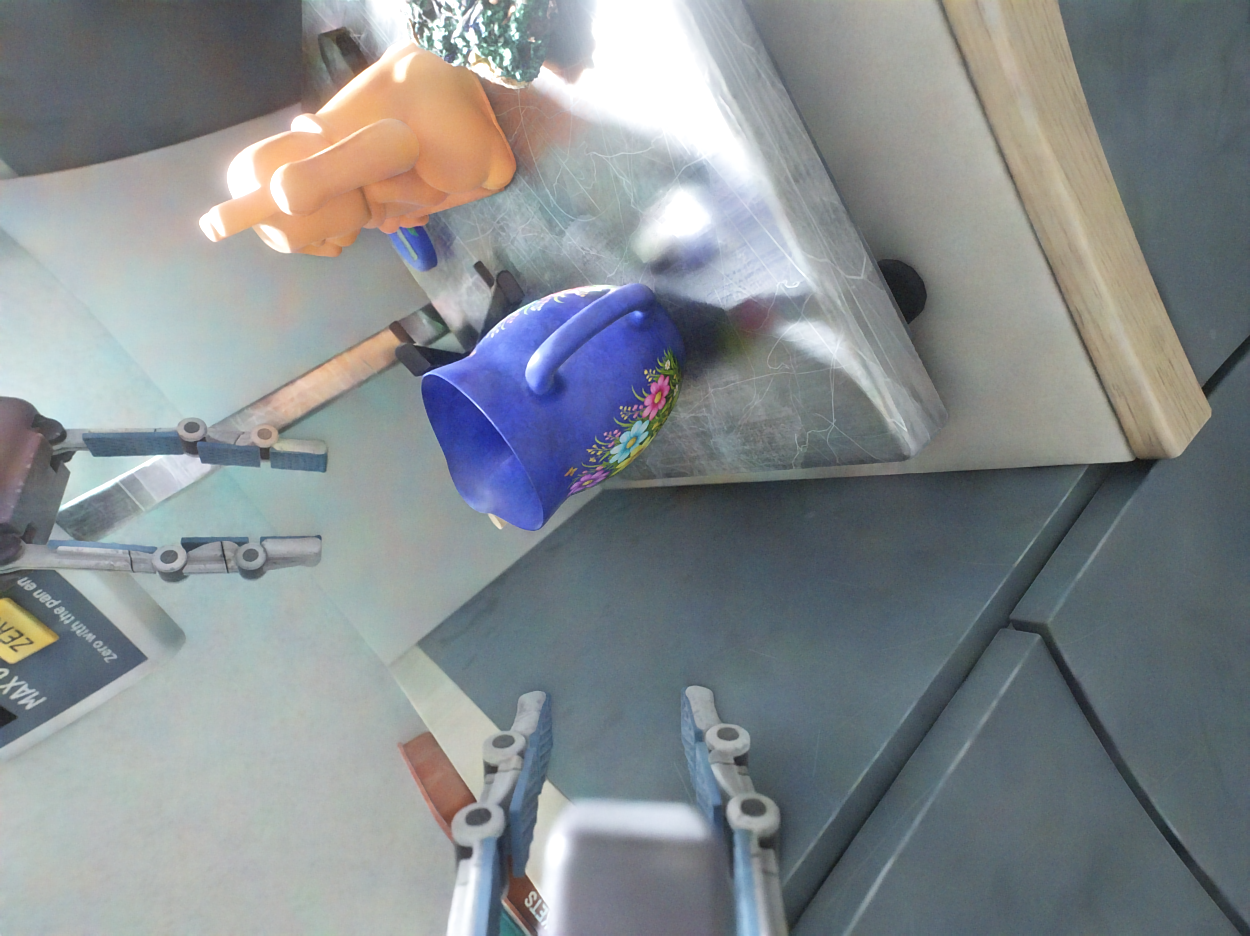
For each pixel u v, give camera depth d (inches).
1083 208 11.04
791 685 12.54
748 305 11.91
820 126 13.17
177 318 25.22
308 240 13.11
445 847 29.03
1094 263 11.15
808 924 8.98
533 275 17.10
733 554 18.63
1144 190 13.29
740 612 15.77
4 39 19.51
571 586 23.73
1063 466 13.71
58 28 19.64
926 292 13.61
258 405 21.90
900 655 11.64
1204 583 13.41
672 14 9.62
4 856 23.21
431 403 13.63
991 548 12.75
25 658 18.81
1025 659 10.76
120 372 24.73
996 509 13.72
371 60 16.73
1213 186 14.33
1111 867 11.24
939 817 9.56
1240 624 13.77
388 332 23.99
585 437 12.05
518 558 30.87
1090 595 11.71
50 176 24.05
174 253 25.32
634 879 3.36
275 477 26.41
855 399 11.36
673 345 13.37
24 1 18.85
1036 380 13.00
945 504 14.93
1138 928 11.29
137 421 24.85
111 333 24.30
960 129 11.36
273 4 22.02
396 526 28.42
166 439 16.00
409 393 29.03
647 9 9.84
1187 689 12.80
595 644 18.64
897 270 13.46
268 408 22.03
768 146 10.15
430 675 24.06
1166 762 12.25
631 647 17.31
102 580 19.39
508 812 8.56
